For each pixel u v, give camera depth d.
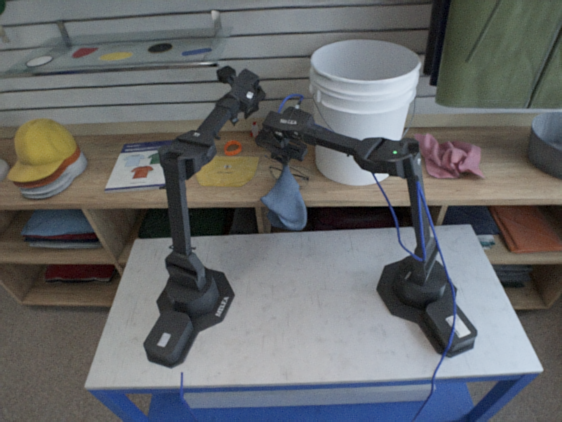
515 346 0.883
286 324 0.962
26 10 1.149
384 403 1.199
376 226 1.364
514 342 0.891
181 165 0.774
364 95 0.949
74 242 1.476
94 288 1.739
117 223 1.448
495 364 0.856
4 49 1.252
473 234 1.145
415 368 0.861
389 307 0.970
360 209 1.457
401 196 1.139
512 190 1.133
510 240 1.393
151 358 0.904
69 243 1.502
